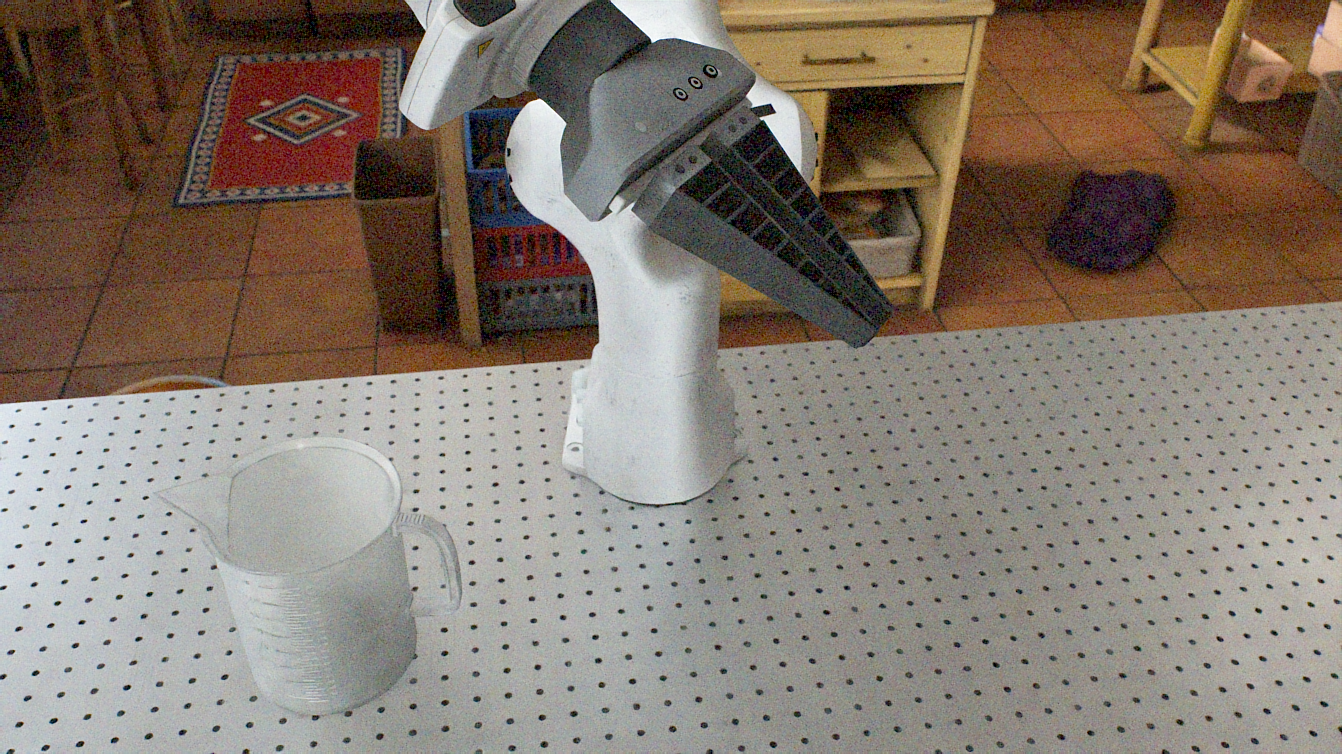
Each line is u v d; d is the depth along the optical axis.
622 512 1.141
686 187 0.583
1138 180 3.271
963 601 1.063
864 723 0.960
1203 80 3.534
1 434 1.210
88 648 1.002
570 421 1.230
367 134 3.595
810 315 0.590
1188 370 1.336
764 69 2.463
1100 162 3.568
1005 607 1.058
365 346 2.774
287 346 2.767
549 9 0.573
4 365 2.689
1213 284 3.055
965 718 0.965
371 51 4.066
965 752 0.940
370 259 2.682
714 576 1.080
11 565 1.074
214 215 3.218
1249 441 1.243
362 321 2.850
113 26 3.874
